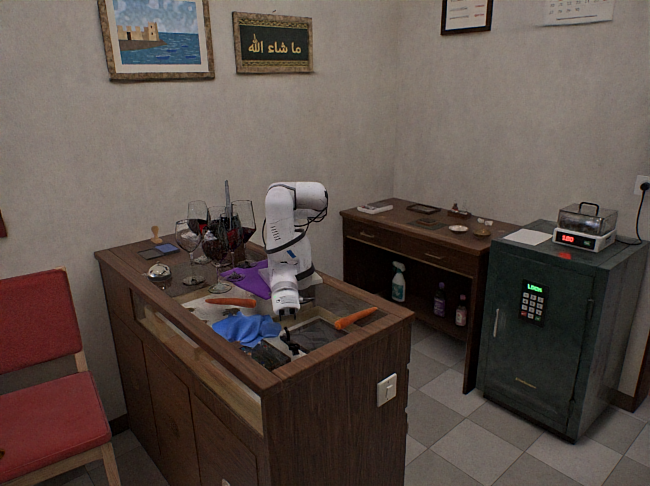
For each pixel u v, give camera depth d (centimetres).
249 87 228.9
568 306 195.8
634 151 207.1
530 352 214.0
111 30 183.0
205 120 218.1
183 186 218.7
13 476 145.5
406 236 253.7
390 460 155.3
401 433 155.8
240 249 193.3
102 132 190.4
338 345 126.1
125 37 186.8
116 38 184.8
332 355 122.1
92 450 159.5
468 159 269.8
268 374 114.4
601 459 206.2
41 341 181.8
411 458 208.8
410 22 277.8
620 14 199.4
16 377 191.1
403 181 309.7
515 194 253.3
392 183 315.7
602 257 192.8
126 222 205.3
